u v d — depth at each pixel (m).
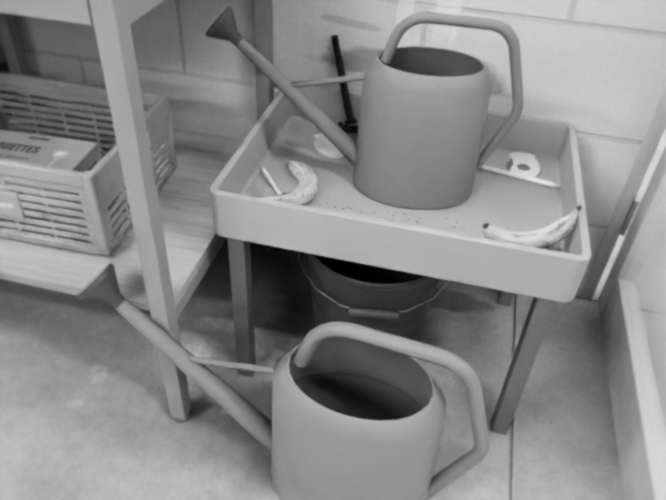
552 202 1.124
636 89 1.166
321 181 1.143
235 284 1.110
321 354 1.007
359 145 1.076
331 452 0.881
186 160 1.331
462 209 1.095
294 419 0.888
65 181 0.980
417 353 0.823
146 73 1.400
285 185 1.128
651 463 1.002
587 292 1.479
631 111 1.193
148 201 0.851
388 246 0.948
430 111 0.969
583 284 1.466
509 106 1.245
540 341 1.019
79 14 0.700
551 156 1.243
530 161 1.226
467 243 0.910
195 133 1.422
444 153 1.017
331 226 0.951
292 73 1.314
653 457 1.011
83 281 1.029
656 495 0.960
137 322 0.976
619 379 1.216
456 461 0.953
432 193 1.064
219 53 1.327
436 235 0.914
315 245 0.982
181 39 1.328
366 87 1.006
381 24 1.206
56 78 1.467
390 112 0.989
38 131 1.303
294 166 1.136
